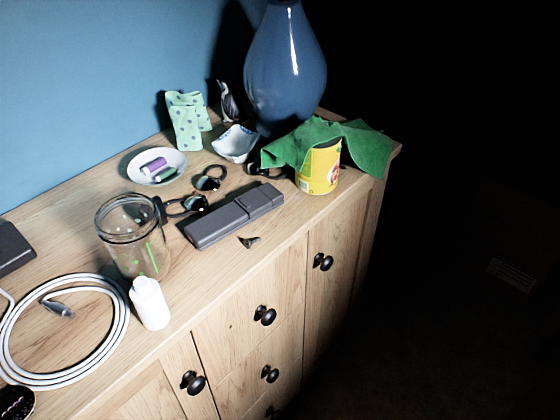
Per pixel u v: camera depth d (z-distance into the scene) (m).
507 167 1.518
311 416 1.234
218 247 0.654
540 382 0.967
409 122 1.897
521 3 2.253
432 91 1.921
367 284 1.553
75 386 0.507
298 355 1.036
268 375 0.878
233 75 0.964
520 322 1.428
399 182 1.943
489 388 1.277
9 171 0.697
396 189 1.910
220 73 0.932
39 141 0.710
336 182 0.739
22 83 0.647
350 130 0.758
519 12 2.303
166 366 0.600
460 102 2.208
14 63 0.626
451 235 1.679
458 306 1.478
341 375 1.317
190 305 0.582
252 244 0.656
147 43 0.768
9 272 0.624
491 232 1.383
